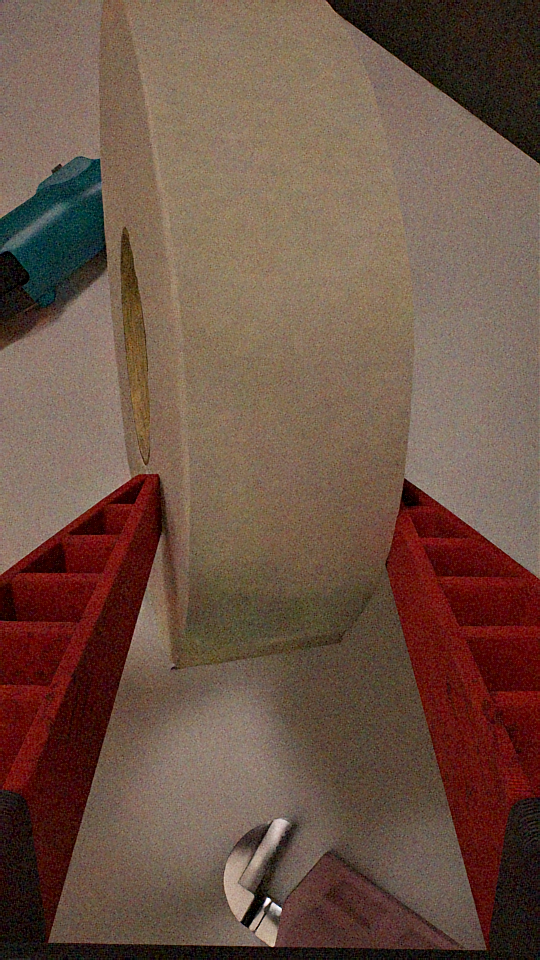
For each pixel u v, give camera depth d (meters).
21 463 0.457
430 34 0.665
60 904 0.386
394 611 0.391
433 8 0.638
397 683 0.382
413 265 0.440
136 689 0.407
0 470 0.459
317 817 0.373
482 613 0.110
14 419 0.466
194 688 0.401
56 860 0.080
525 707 0.082
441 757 0.097
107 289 0.477
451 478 0.403
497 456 0.401
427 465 0.407
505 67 0.619
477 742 0.080
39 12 0.551
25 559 0.116
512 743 0.084
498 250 0.431
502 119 0.671
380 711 0.380
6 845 0.065
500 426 0.405
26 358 0.476
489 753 0.076
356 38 0.489
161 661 0.409
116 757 0.400
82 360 0.468
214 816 0.383
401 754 0.373
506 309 0.421
